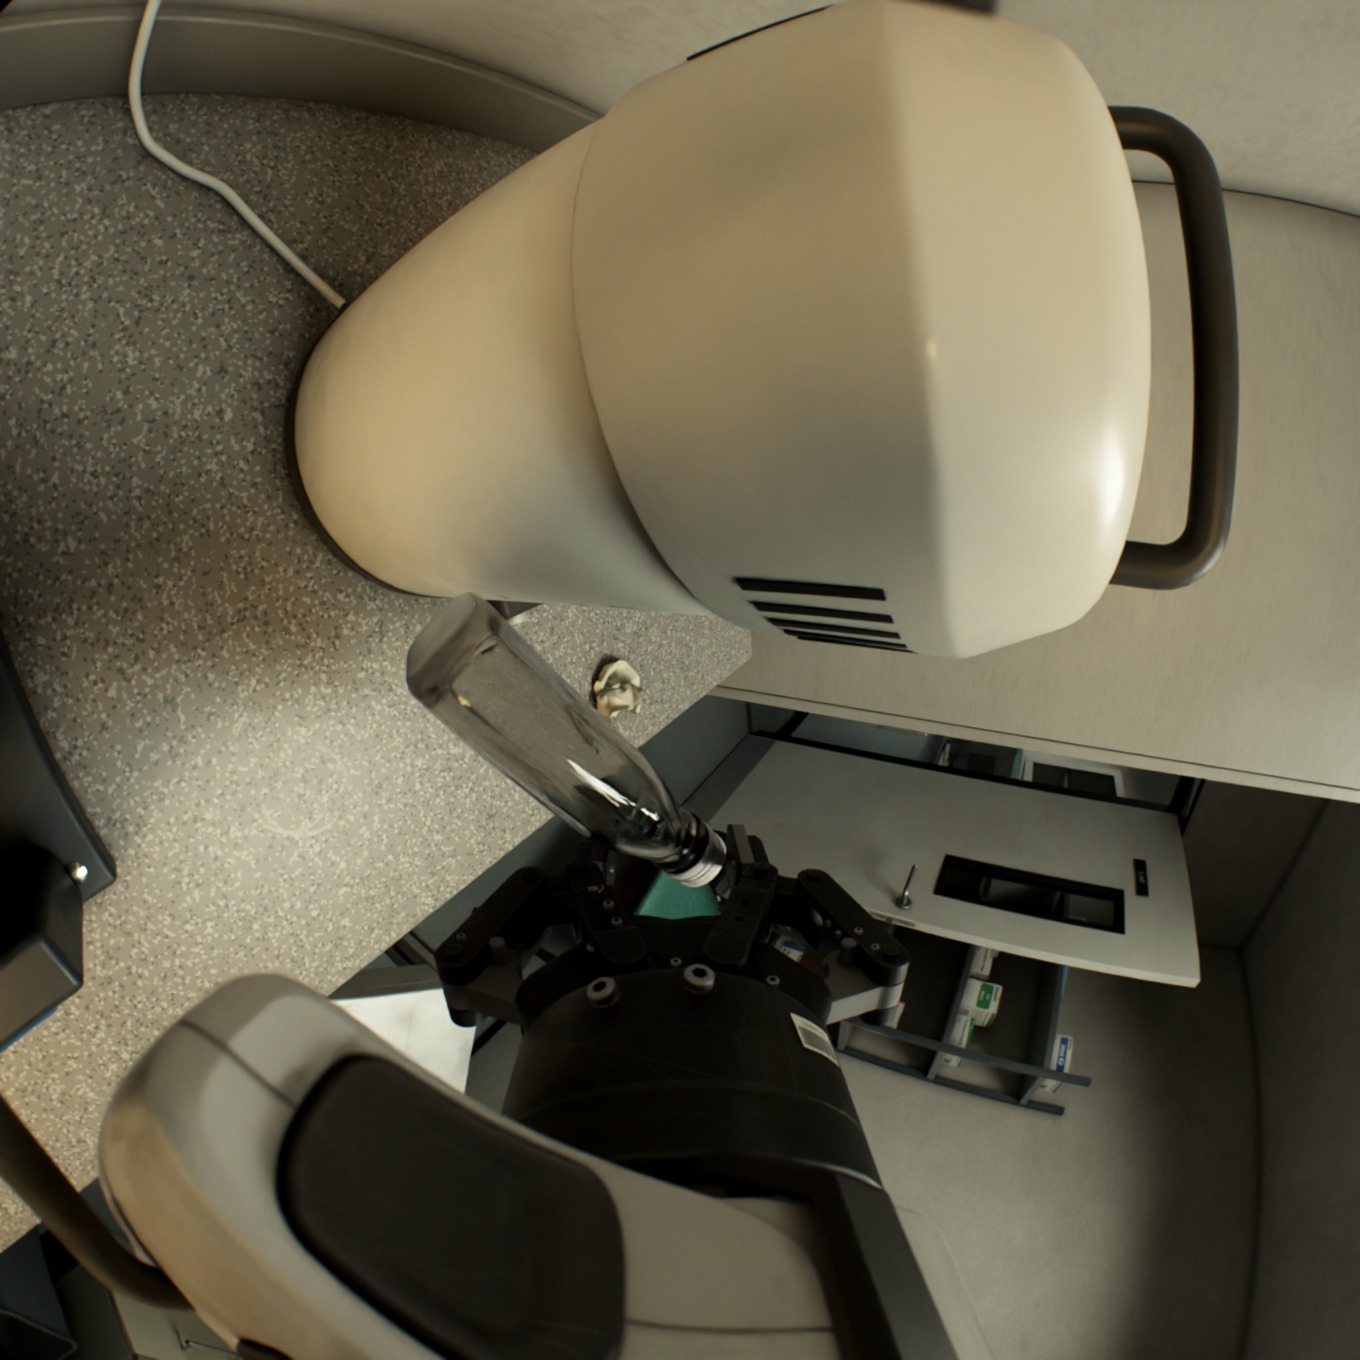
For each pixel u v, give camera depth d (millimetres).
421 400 137
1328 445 281
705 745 2401
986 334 65
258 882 224
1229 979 1540
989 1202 1127
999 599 104
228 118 111
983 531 88
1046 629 126
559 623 408
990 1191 1162
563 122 247
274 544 219
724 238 73
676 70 74
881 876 1773
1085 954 1294
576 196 85
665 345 89
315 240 186
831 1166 59
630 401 100
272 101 124
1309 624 354
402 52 134
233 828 212
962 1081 1583
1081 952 1305
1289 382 284
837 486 92
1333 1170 464
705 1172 53
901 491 87
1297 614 360
